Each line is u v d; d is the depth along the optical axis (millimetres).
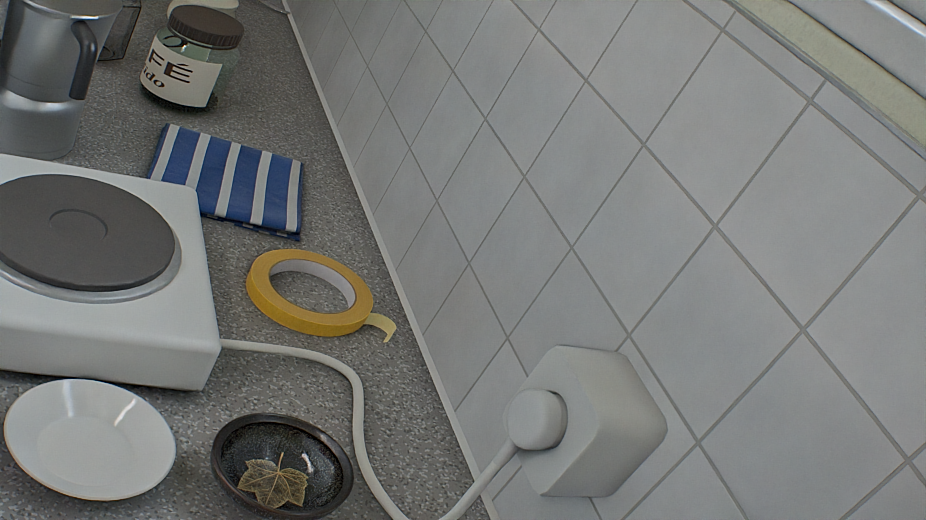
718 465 516
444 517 629
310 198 982
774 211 517
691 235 573
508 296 739
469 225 813
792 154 513
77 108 832
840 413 452
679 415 552
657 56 633
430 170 897
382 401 760
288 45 1314
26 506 534
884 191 454
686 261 573
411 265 894
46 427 583
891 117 467
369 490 670
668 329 575
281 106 1138
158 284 662
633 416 550
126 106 987
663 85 622
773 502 477
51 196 681
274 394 714
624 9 675
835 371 460
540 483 572
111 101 983
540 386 592
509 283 741
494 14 846
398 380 791
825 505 447
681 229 582
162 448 597
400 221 932
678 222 586
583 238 669
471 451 742
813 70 508
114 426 609
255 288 794
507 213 763
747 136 546
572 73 719
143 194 755
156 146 930
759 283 518
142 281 650
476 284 784
